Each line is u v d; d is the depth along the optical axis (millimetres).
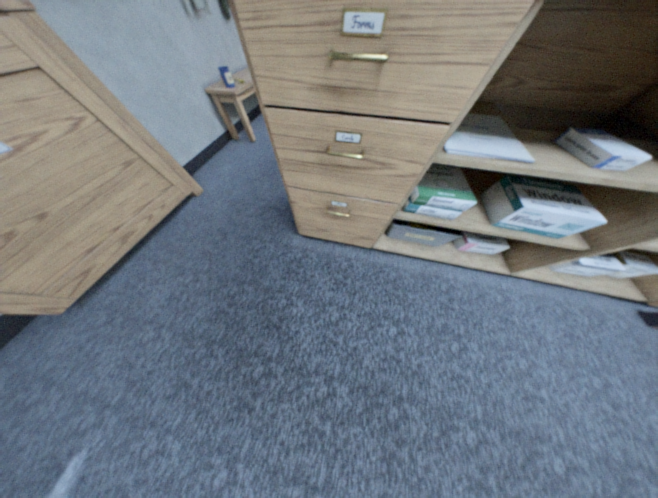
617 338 728
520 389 632
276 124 379
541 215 502
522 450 546
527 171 374
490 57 225
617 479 511
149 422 579
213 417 587
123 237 837
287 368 667
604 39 439
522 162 379
